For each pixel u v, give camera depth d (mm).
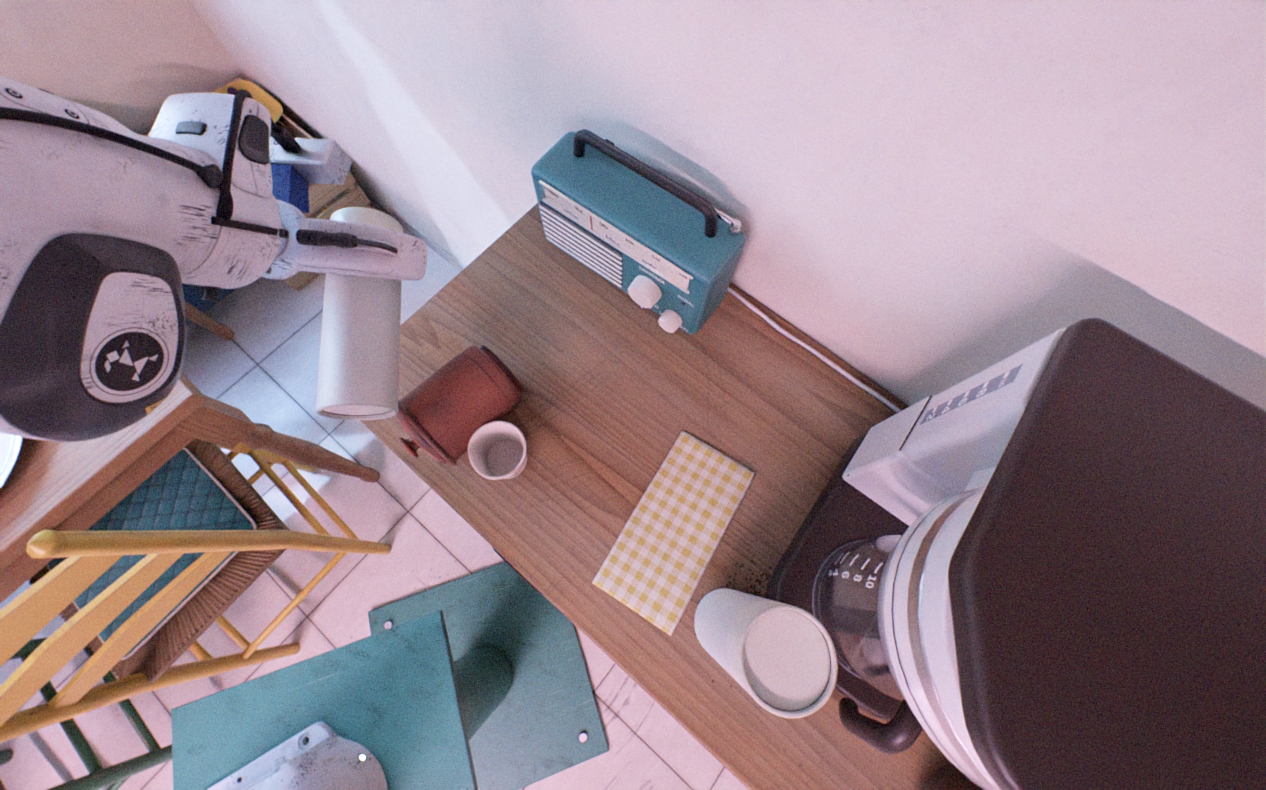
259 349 1596
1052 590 244
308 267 426
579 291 670
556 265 684
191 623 920
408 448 529
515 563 548
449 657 654
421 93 888
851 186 446
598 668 1298
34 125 228
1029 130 326
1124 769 219
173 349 287
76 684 741
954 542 275
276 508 1424
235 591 940
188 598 921
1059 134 317
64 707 748
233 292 1667
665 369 633
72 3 1294
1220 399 282
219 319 1631
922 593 281
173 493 990
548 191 571
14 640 590
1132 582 246
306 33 1038
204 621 921
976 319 463
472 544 1400
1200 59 255
